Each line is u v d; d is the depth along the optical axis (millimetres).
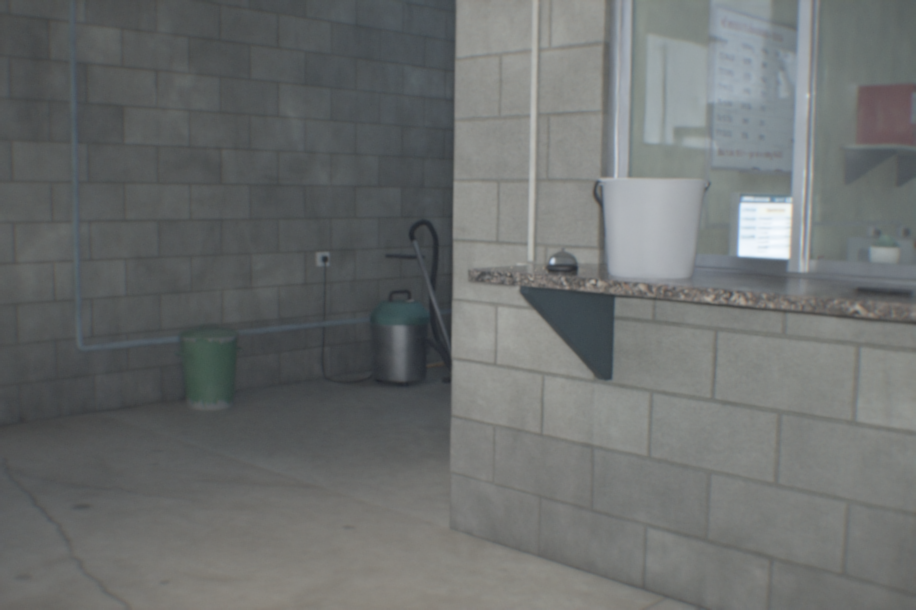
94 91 5223
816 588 2656
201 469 4305
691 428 2887
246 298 6013
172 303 5662
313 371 6421
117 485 4045
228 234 5885
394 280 6849
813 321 2613
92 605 2858
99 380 5385
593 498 3144
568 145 3113
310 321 6370
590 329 2960
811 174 2675
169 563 3202
